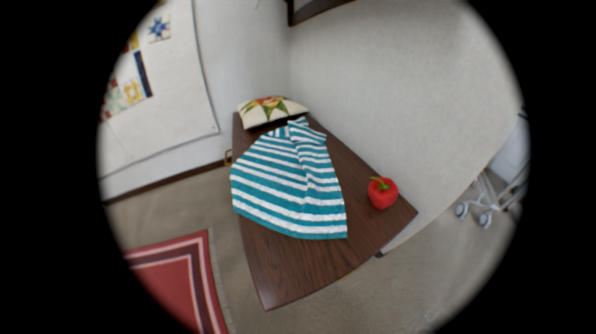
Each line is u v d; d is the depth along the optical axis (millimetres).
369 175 439
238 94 904
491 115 137
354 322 354
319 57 594
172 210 737
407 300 392
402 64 282
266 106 679
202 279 445
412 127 322
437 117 251
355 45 389
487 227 561
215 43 622
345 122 589
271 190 384
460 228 635
